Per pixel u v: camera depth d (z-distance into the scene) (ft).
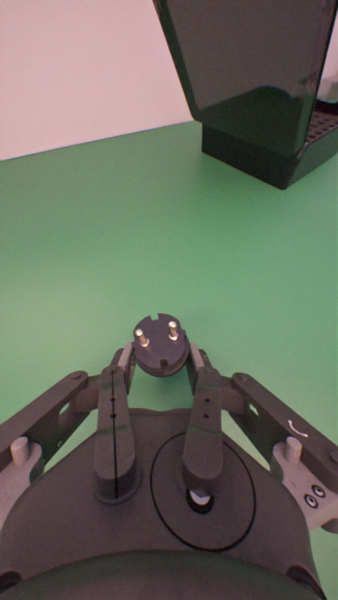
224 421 0.535
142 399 0.572
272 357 0.612
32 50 1.030
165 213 0.984
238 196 1.022
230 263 0.805
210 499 0.172
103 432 0.212
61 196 1.107
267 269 0.780
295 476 0.214
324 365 0.592
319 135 0.947
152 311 0.714
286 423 0.256
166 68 1.244
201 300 0.726
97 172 1.215
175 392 0.577
